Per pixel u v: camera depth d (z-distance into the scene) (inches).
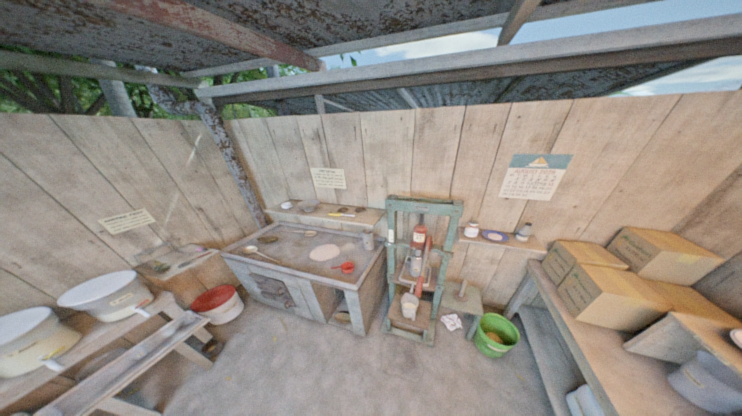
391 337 61.39
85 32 32.99
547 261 49.14
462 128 42.51
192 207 63.45
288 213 59.53
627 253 39.77
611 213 42.28
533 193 44.89
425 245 46.40
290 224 80.02
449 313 69.01
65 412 34.33
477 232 49.62
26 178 37.36
